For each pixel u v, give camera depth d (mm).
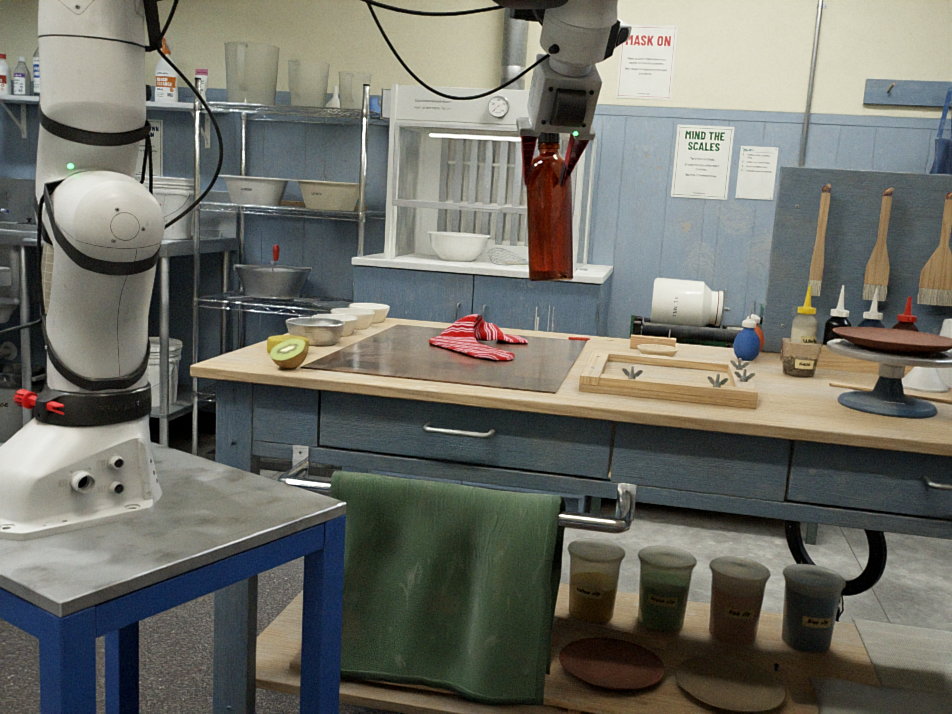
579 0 1087
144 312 1081
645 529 3369
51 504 1021
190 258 4165
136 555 964
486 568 1349
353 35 3859
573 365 1692
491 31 3744
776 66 3552
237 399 1509
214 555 996
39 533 995
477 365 1616
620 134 3707
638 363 1680
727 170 3645
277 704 2098
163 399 3659
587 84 1171
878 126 3514
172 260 4184
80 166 1063
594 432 1399
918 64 3453
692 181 3678
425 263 3336
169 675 2192
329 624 1173
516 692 1371
